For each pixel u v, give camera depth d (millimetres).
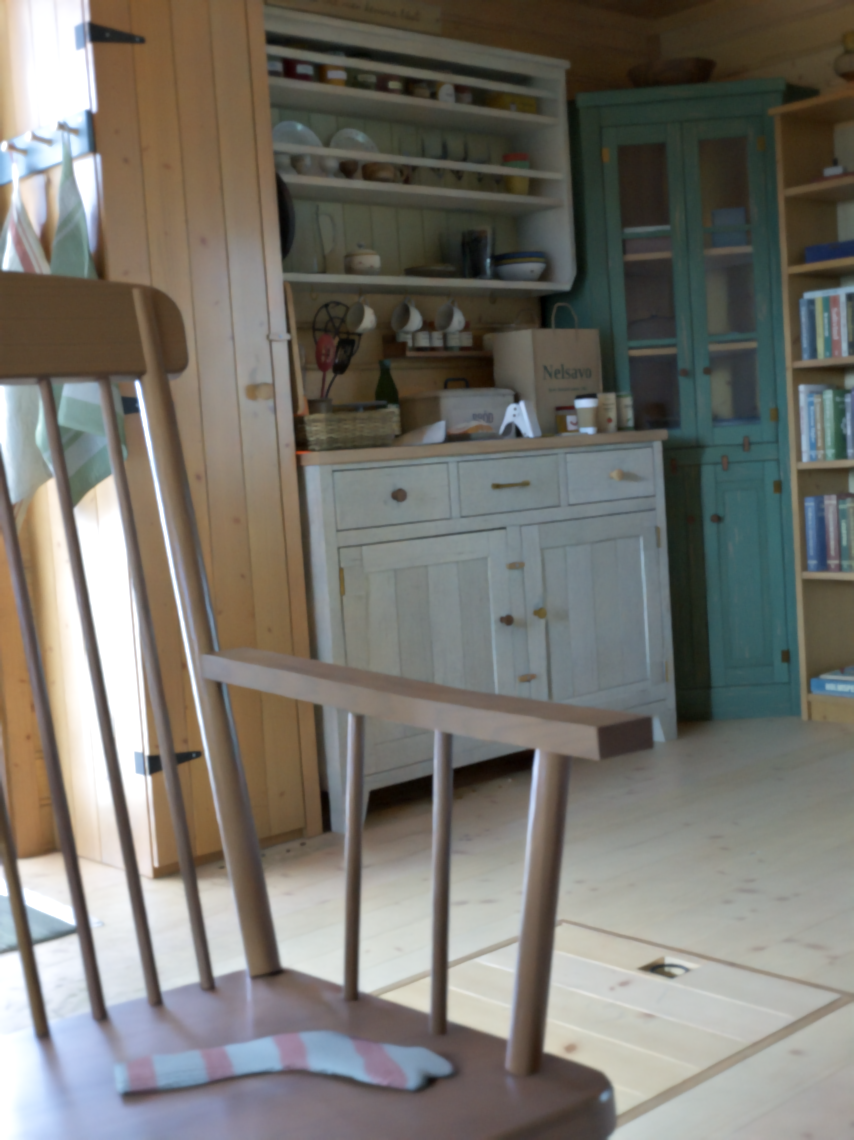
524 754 4185
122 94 3065
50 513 3333
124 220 3072
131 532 1415
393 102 3883
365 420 3478
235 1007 1263
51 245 3209
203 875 3176
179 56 3156
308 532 3429
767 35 4581
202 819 3222
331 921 2806
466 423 3863
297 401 3400
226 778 1379
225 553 3252
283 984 1314
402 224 4159
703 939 2573
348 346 3923
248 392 3287
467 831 3394
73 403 2991
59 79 3116
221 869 3213
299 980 1321
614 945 2573
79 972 2615
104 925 2874
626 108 4358
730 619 4466
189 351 3183
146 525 3118
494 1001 2352
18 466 3170
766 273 4376
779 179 4276
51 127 3122
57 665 3380
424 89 4007
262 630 3322
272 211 3325
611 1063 2091
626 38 4809
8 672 3379
